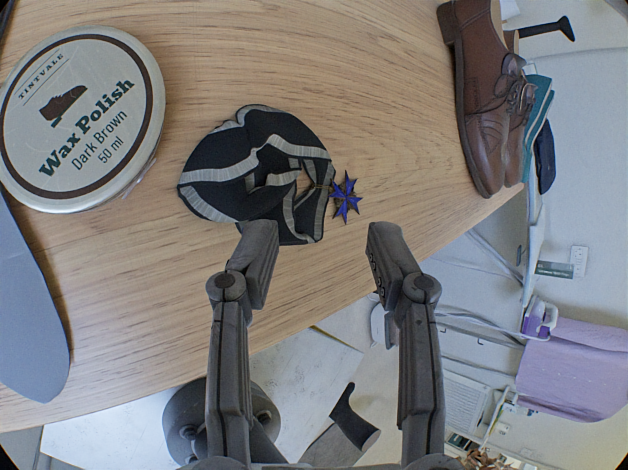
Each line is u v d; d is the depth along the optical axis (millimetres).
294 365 373
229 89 119
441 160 251
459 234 289
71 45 51
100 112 65
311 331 388
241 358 50
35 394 56
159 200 104
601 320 666
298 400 382
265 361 342
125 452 207
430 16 246
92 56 58
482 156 274
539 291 948
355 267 181
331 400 429
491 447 1189
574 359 635
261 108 125
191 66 105
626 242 557
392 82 197
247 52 121
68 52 51
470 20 225
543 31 344
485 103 249
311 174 151
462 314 1276
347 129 168
